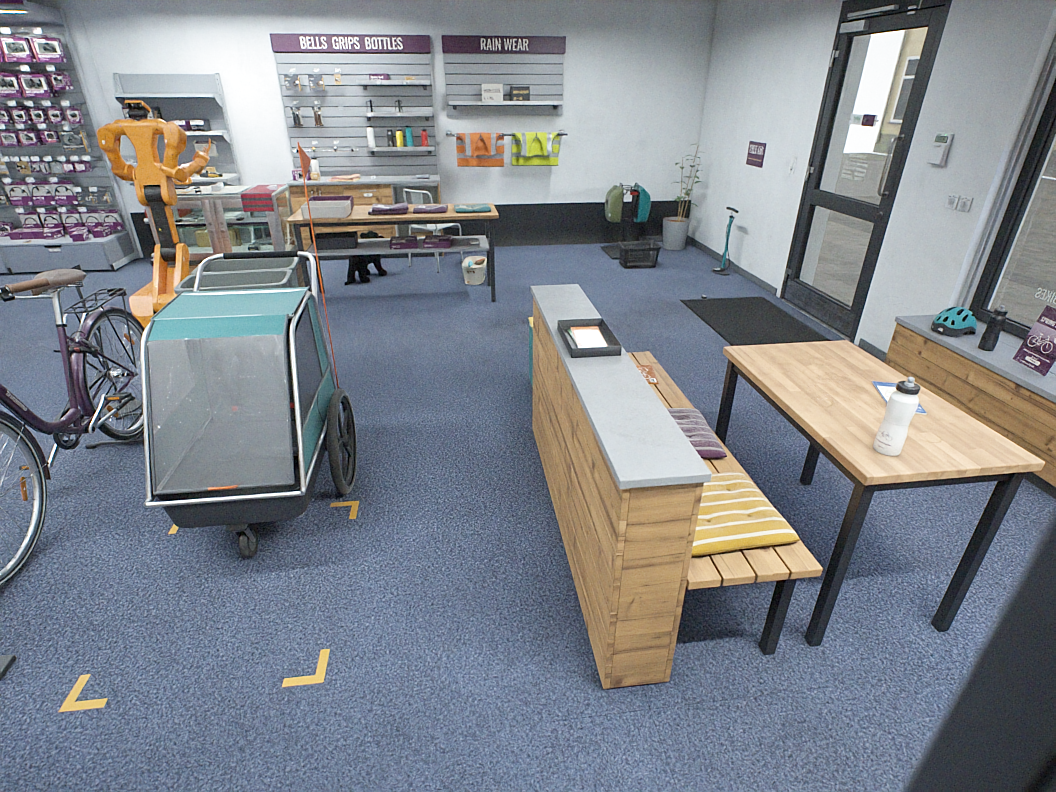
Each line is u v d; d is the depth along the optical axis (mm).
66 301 5324
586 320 2388
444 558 2399
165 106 6040
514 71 6301
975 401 3097
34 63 5703
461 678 1909
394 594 2227
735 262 6213
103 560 2389
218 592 2236
